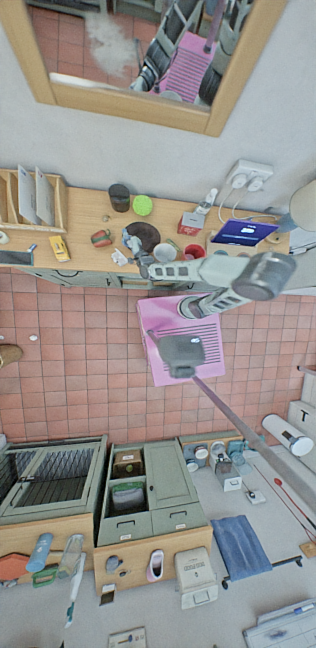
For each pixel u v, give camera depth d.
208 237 0.811
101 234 0.688
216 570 1.062
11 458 1.542
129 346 1.649
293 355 2.006
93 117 0.457
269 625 0.837
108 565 0.893
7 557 0.911
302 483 0.370
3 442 1.537
